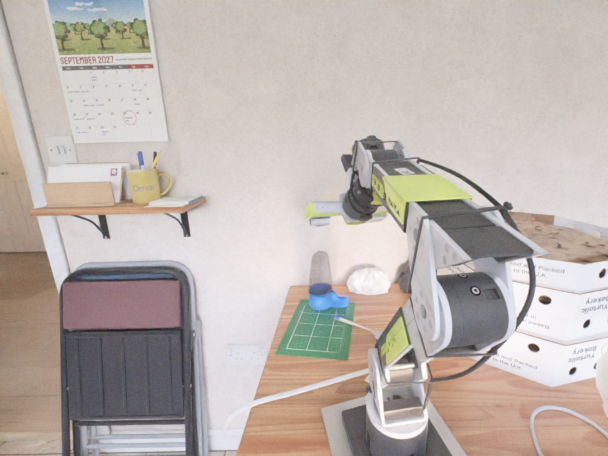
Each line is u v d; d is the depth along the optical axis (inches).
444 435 18.80
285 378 24.18
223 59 33.84
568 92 34.65
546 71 34.11
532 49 33.56
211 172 36.93
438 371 24.51
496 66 33.99
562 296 20.81
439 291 8.81
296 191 37.50
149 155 36.44
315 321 31.52
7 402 56.58
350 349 27.33
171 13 32.73
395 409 16.19
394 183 12.23
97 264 39.06
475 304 8.61
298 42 33.41
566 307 20.83
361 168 17.41
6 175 128.15
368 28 33.07
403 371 16.70
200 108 35.11
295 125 35.57
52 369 64.68
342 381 23.74
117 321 37.39
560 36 33.24
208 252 39.49
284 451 18.49
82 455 40.47
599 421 19.92
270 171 36.89
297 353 26.85
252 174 36.99
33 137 35.58
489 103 34.95
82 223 38.54
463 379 23.64
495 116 35.30
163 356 37.73
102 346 37.74
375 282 36.54
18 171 127.76
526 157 36.45
